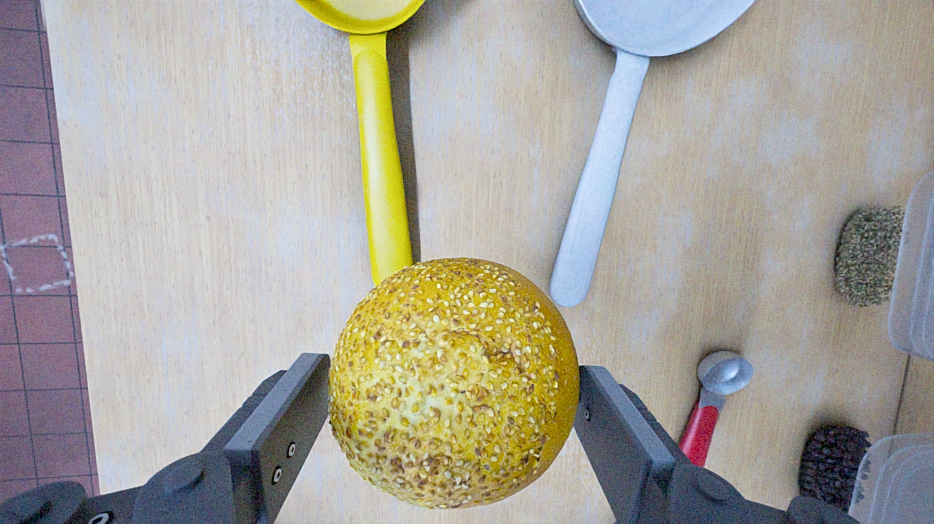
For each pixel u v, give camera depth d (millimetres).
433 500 79
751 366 277
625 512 74
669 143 266
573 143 255
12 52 918
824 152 287
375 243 229
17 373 1019
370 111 210
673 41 236
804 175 287
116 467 239
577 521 300
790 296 301
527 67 243
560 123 252
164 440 241
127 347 230
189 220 225
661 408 297
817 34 272
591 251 248
